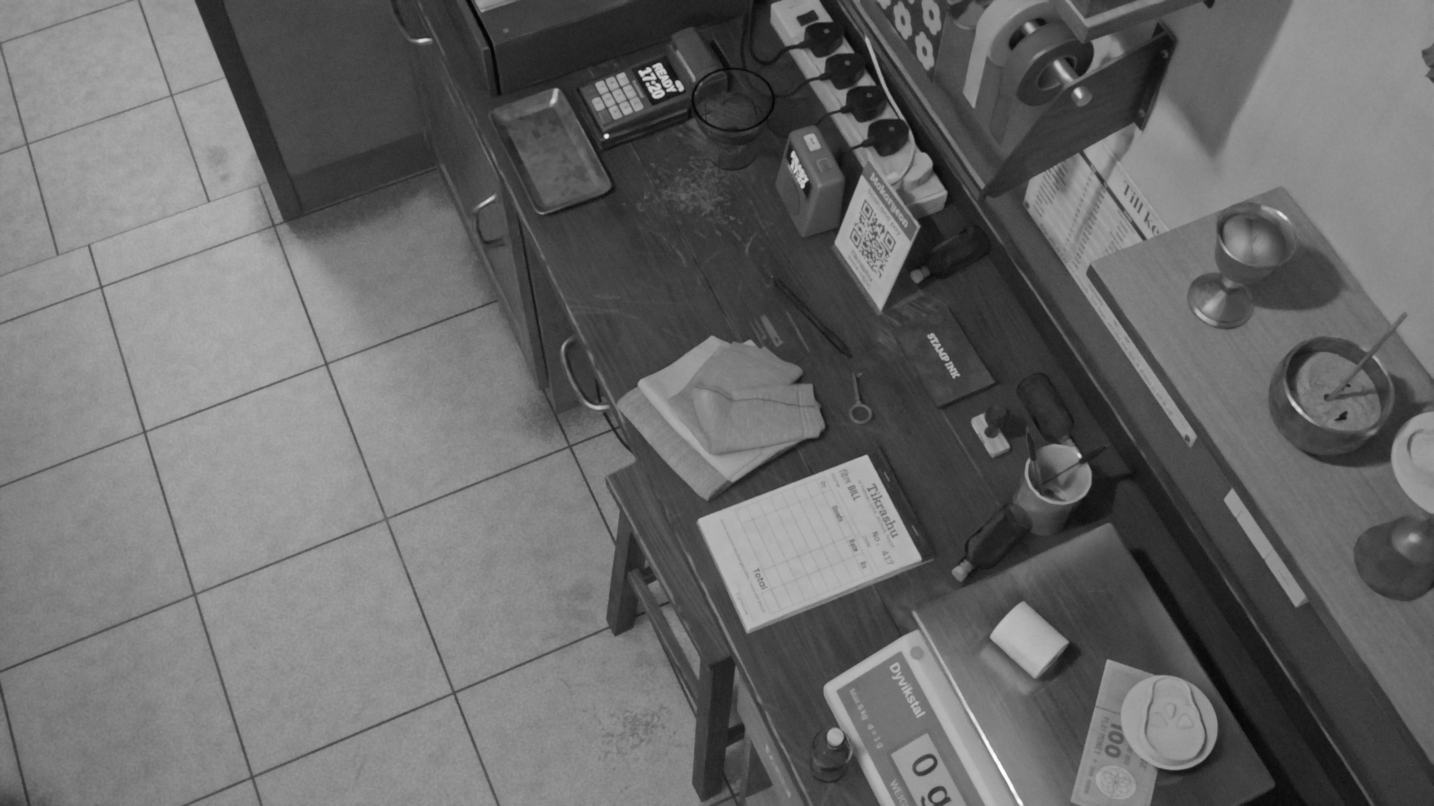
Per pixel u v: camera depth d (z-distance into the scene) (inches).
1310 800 57.67
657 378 65.68
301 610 96.84
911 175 69.41
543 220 70.79
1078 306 64.68
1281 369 41.67
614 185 71.85
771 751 67.01
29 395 104.39
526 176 71.74
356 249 110.84
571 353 98.27
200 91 118.18
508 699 94.14
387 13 99.77
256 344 106.69
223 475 101.54
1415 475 41.27
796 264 69.75
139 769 91.51
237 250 110.67
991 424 63.28
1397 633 40.26
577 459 102.52
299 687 94.29
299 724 93.11
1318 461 42.84
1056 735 54.46
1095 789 53.39
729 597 61.58
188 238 111.16
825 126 73.81
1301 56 44.71
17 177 113.82
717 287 69.06
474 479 101.67
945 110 69.82
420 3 77.54
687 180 72.07
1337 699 56.46
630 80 73.35
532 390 105.13
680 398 64.84
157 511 100.14
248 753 92.14
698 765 87.66
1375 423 40.77
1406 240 43.38
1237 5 46.67
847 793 57.66
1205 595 61.87
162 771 91.48
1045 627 54.65
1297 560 41.31
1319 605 40.97
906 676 56.94
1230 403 43.74
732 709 94.03
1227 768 53.90
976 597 57.09
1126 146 56.09
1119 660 55.90
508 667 95.17
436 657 95.42
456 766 91.98
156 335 106.96
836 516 63.00
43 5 122.65
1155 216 55.63
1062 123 52.32
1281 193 47.58
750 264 69.72
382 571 98.27
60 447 102.41
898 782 56.00
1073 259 63.04
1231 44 47.72
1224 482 58.55
